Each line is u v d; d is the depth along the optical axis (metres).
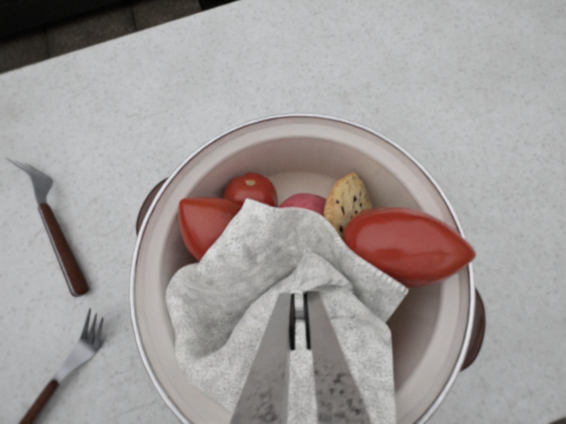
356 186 0.204
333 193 0.185
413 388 0.149
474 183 0.275
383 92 0.309
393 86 0.310
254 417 0.053
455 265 0.138
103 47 0.346
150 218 0.174
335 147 0.204
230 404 0.145
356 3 0.346
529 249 0.255
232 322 0.196
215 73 0.327
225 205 0.173
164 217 0.182
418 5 0.341
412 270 0.138
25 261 0.274
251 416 0.053
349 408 0.053
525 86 0.302
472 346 0.169
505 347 0.234
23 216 0.288
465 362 0.168
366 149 0.190
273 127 0.196
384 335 0.151
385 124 0.297
